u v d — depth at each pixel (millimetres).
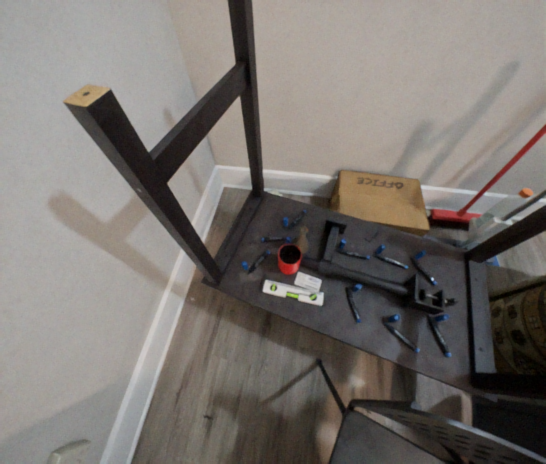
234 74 525
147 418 865
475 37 672
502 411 677
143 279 815
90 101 247
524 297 817
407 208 1046
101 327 641
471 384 640
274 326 1030
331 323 750
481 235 1012
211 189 1307
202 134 480
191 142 454
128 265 727
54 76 435
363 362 939
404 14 661
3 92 359
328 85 878
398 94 858
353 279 784
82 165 525
